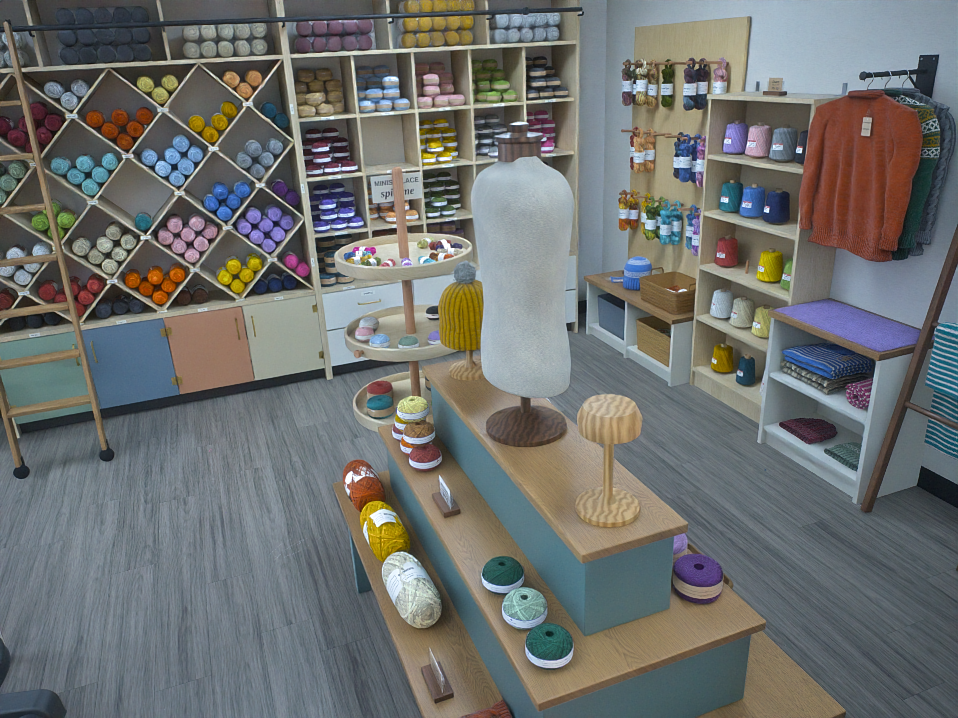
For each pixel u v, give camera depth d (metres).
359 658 2.519
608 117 5.158
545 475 1.781
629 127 4.938
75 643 2.654
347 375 4.796
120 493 3.587
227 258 4.444
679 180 4.486
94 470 3.809
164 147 4.265
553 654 1.504
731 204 3.886
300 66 4.377
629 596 1.616
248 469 3.740
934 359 2.859
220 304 4.351
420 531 2.312
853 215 2.992
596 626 1.611
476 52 4.718
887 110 2.759
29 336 4.033
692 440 3.788
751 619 1.634
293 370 4.642
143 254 4.421
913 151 2.696
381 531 2.231
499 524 2.011
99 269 4.119
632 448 3.743
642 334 4.645
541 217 1.631
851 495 3.255
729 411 4.064
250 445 3.976
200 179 4.392
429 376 2.377
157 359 4.320
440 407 2.395
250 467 3.757
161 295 4.272
